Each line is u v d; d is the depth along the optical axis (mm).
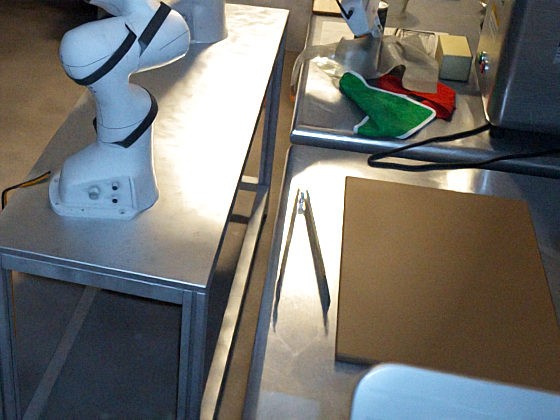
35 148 3331
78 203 1702
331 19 2185
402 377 618
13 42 4187
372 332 1199
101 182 1673
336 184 1540
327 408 1100
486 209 1448
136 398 2246
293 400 1111
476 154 1635
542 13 1524
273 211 2959
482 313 1230
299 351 1186
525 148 1640
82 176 1679
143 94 1636
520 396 599
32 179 1792
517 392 600
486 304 1246
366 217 1432
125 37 1542
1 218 1686
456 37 1940
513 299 1255
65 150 1903
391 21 2170
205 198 1739
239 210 2965
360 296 1263
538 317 1222
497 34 1648
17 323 2493
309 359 1173
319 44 2055
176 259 1572
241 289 2407
